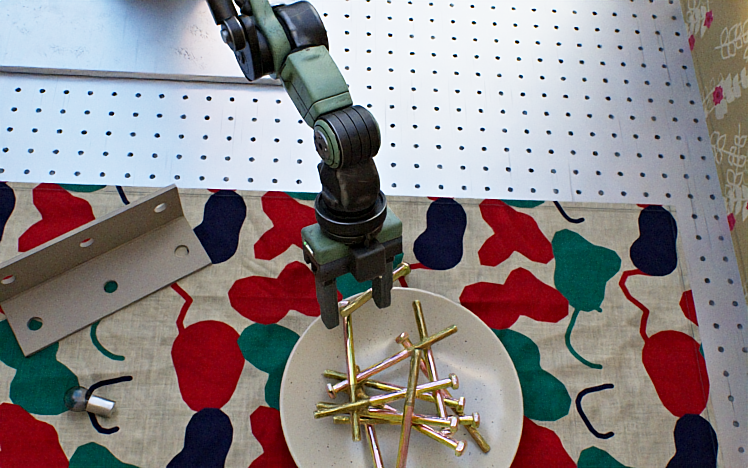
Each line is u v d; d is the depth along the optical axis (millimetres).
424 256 835
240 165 861
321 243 651
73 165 843
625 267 851
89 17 909
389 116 904
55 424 731
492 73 942
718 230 881
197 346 773
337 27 950
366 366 768
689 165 914
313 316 796
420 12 971
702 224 883
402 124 901
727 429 787
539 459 757
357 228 635
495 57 956
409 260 831
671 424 783
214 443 736
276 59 623
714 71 927
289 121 889
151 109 880
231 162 861
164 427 738
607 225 870
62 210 819
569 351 805
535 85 941
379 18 961
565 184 888
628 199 887
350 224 632
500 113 920
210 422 744
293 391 734
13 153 842
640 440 774
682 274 853
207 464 728
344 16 958
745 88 861
